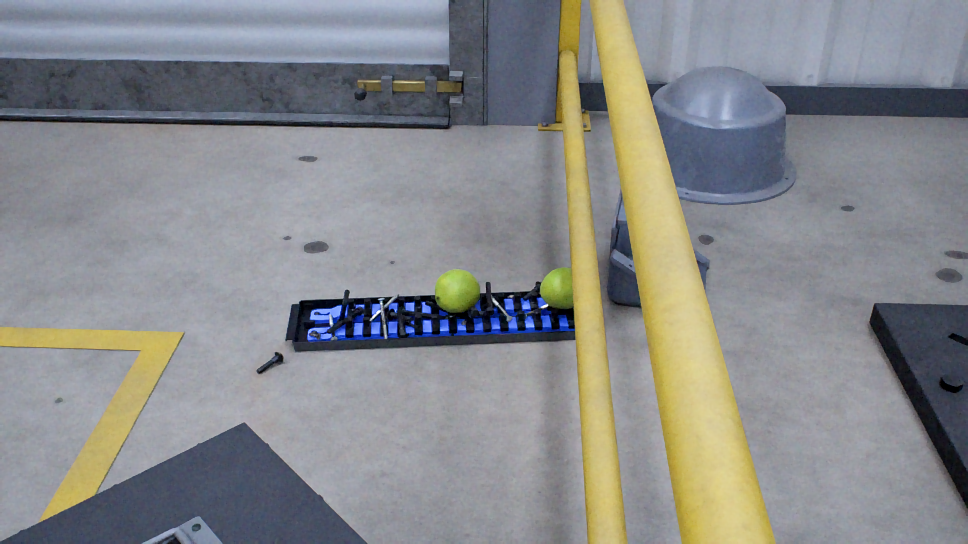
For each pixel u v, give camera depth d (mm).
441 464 1210
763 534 371
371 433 1261
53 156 2018
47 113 2178
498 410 1301
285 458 1220
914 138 2092
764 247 1682
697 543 374
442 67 2100
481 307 1485
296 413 1296
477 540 1102
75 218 1780
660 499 1157
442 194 1862
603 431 997
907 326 1402
